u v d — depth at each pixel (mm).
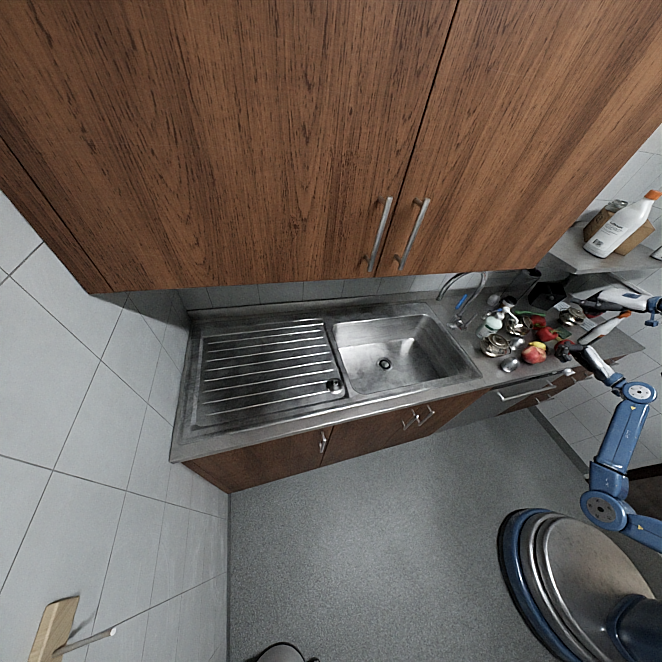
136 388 563
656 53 403
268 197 404
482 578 1256
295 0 264
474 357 1105
